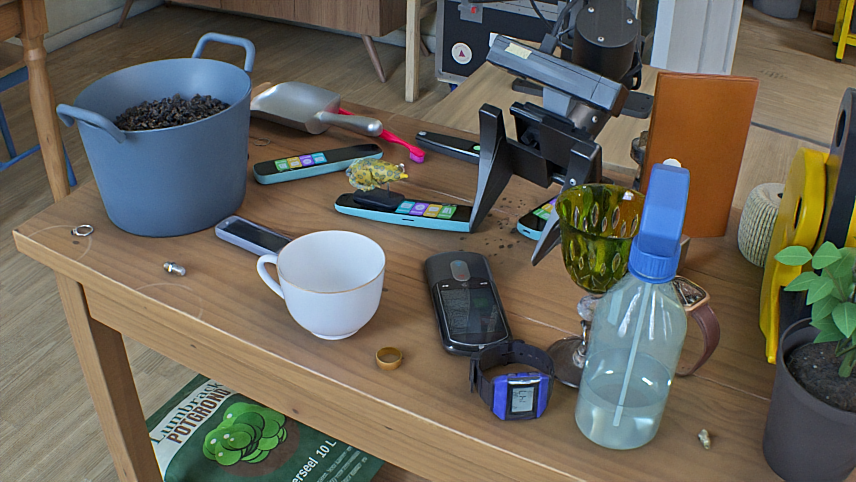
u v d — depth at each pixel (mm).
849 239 594
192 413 1265
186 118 857
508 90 1165
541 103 1131
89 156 783
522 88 1155
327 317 659
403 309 734
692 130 770
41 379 1696
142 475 1047
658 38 1891
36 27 1855
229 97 879
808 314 611
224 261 787
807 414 517
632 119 1100
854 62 3633
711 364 678
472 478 681
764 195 781
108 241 811
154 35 3560
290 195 893
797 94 3201
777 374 554
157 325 813
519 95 1151
